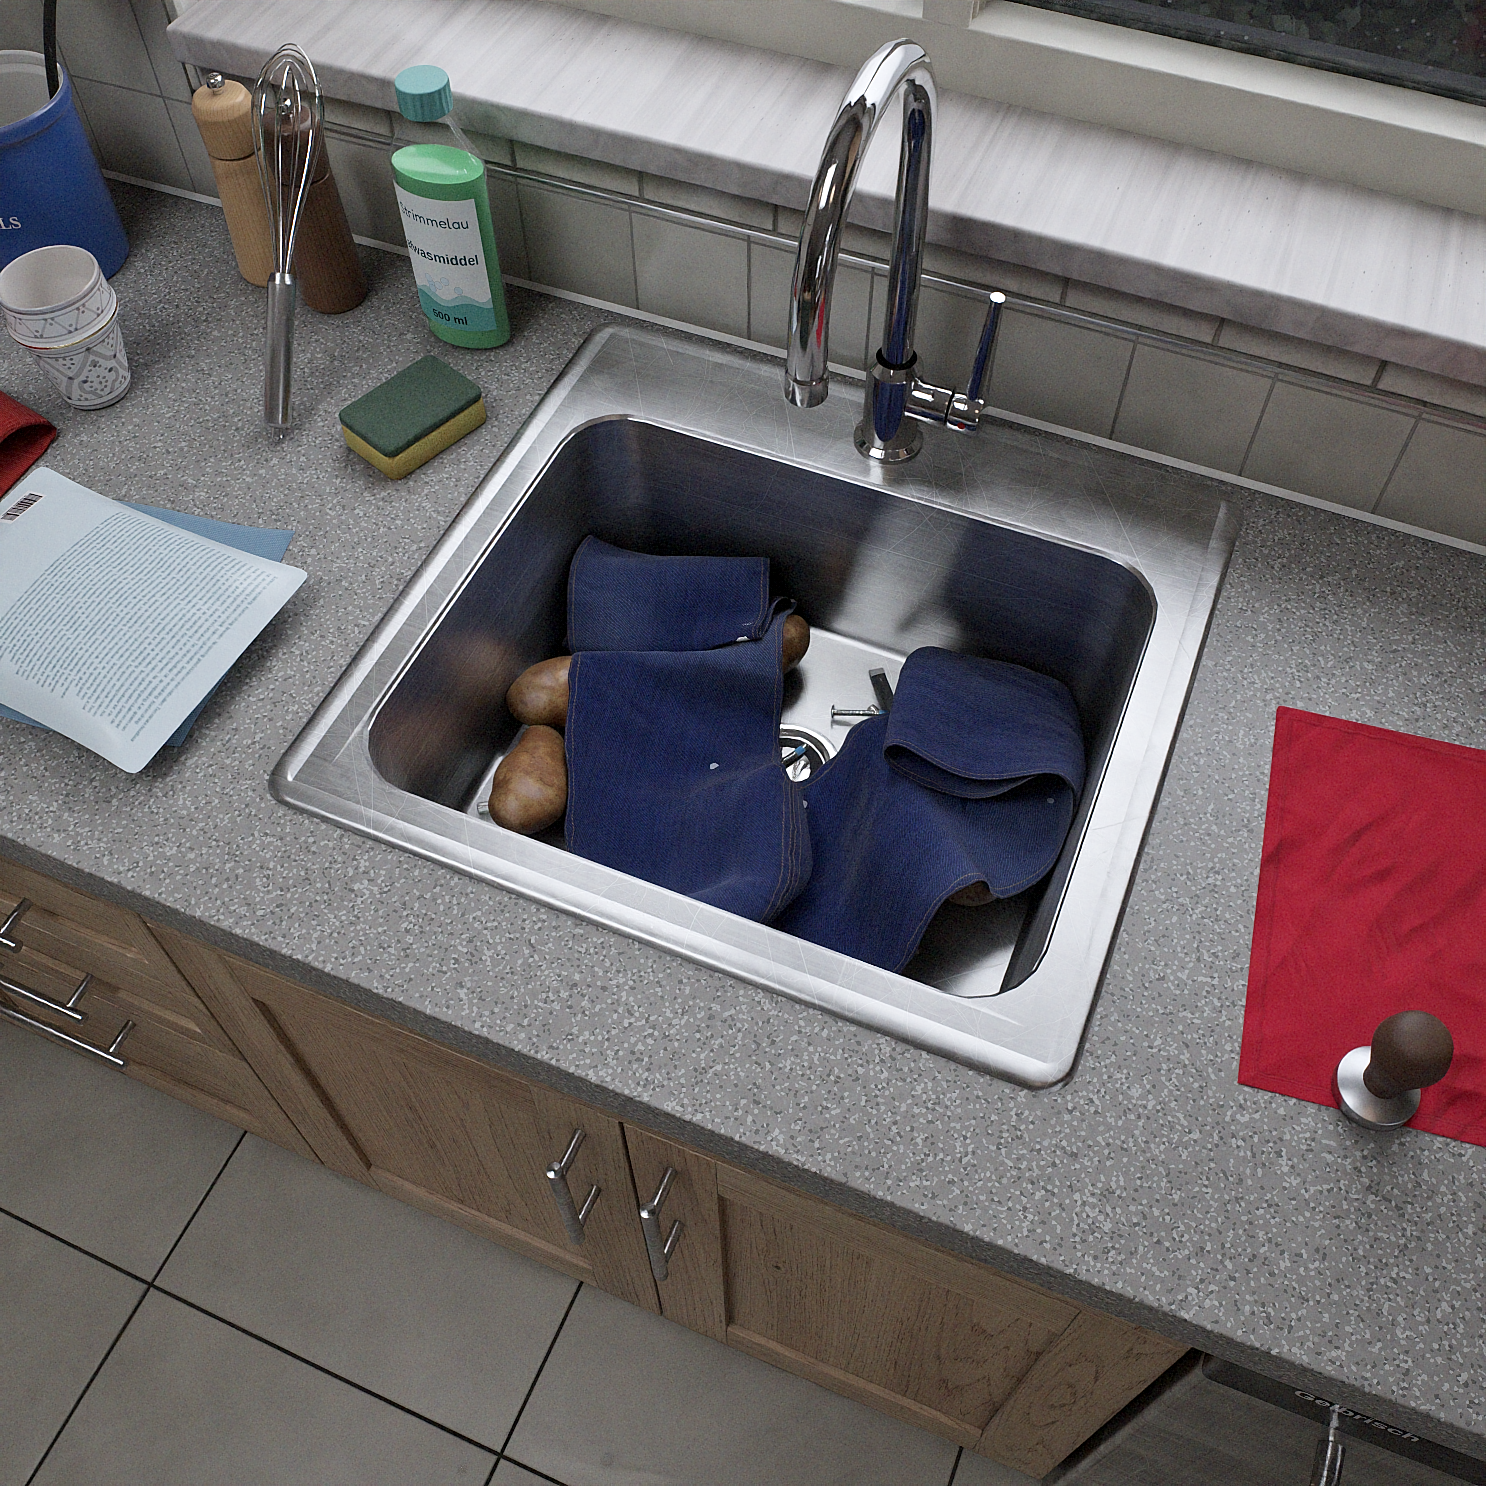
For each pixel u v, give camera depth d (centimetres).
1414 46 233.7
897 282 98.0
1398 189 99.9
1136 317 101.8
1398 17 234.9
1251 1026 83.7
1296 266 95.6
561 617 119.9
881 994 84.8
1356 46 242.0
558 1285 162.2
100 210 119.8
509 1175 127.8
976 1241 77.5
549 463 110.3
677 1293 134.5
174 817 92.2
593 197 112.3
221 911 88.3
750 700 114.7
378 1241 165.0
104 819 92.1
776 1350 137.4
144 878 89.6
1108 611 107.9
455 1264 163.5
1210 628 100.8
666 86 108.0
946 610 115.1
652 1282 135.0
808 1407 154.8
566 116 105.7
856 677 119.8
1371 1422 82.9
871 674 119.5
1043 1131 80.2
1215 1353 76.6
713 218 109.8
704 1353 158.0
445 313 115.0
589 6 114.0
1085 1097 81.4
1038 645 113.9
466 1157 129.0
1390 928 87.3
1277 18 238.1
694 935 87.0
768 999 84.9
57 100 111.4
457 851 90.2
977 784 105.8
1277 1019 83.9
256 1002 114.2
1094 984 84.9
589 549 118.7
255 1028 120.0
